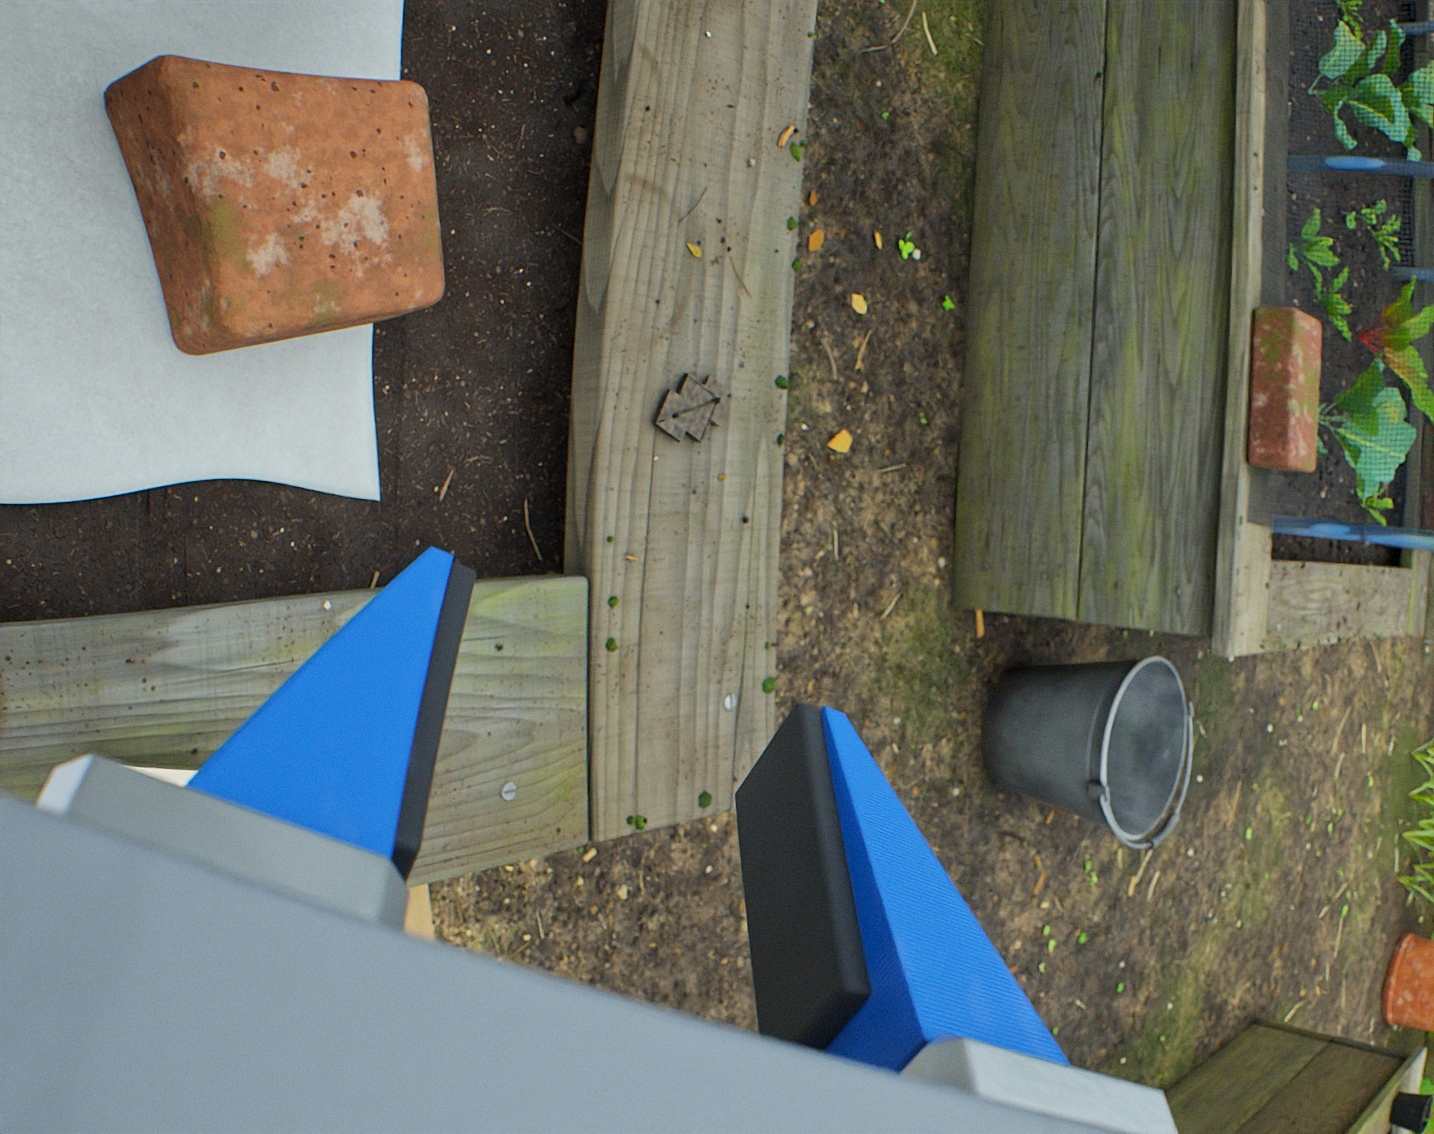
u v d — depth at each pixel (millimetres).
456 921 1253
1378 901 4314
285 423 478
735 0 545
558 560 629
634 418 569
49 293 385
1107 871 2485
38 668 357
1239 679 2875
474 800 539
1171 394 1636
